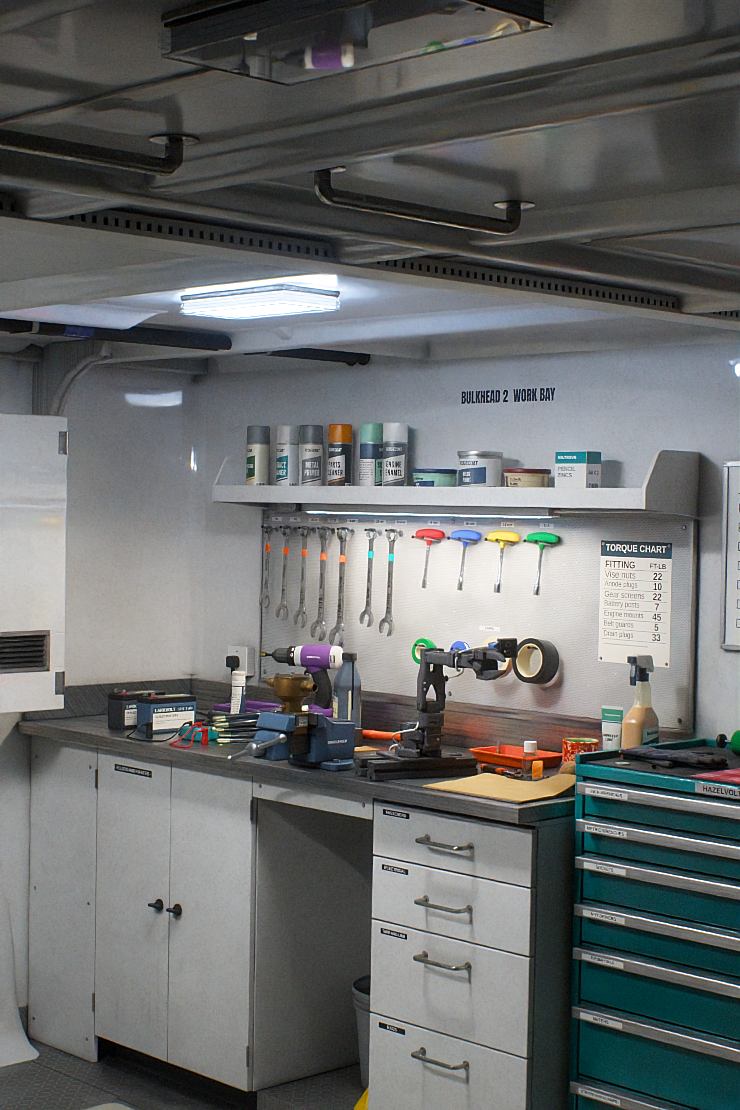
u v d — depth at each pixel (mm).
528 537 4534
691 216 2517
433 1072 4034
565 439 4505
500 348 4651
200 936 4616
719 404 4178
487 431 4689
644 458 4332
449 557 4760
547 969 3874
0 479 4730
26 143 2036
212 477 5482
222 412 5447
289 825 4559
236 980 4516
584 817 3882
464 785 4036
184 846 4661
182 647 5524
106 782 4900
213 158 2267
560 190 2499
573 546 4463
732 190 2440
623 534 4353
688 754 3866
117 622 5357
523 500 4335
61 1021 5055
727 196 2454
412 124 2023
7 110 2047
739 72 1722
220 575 5456
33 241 3085
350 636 5028
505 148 2215
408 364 4892
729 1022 3614
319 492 4845
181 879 4670
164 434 5457
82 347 4954
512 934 3867
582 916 3838
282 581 5167
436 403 4818
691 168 2319
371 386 4993
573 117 1890
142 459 5403
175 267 3307
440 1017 4018
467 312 4055
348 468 4941
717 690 4185
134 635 5402
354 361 4987
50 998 5093
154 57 1791
